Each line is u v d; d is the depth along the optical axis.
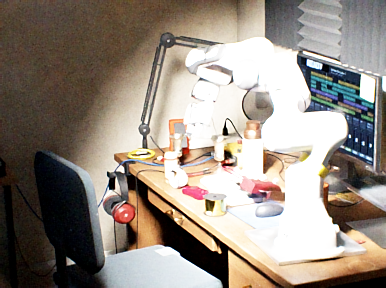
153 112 4.400
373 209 3.271
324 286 2.714
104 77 4.269
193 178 3.644
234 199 3.326
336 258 2.853
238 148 3.842
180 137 3.690
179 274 3.472
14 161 4.194
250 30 4.346
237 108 4.566
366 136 3.290
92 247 3.139
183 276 3.454
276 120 2.829
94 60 4.232
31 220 4.287
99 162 4.352
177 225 4.144
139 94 4.353
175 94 4.423
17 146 4.184
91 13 4.178
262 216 3.189
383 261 2.825
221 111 4.536
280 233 2.947
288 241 2.916
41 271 4.343
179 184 3.498
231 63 3.263
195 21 4.379
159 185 3.566
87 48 4.207
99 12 4.191
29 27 4.085
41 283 4.362
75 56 4.194
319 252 2.837
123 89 4.317
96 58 4.234
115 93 4.306
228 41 4.467
